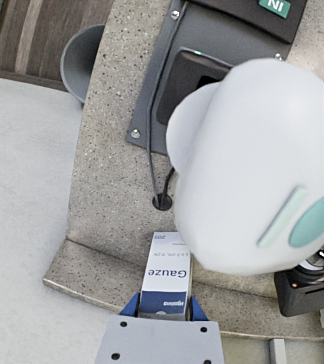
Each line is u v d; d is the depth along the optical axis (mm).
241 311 367
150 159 282
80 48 824
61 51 1033
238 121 69
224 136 75
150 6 199
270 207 69
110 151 294
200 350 160
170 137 113
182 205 96
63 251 362
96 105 265
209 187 82
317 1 159
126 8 202
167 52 217
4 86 930
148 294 259
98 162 304
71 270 340
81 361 249
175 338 174
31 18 928
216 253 86
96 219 354
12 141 592
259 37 196
